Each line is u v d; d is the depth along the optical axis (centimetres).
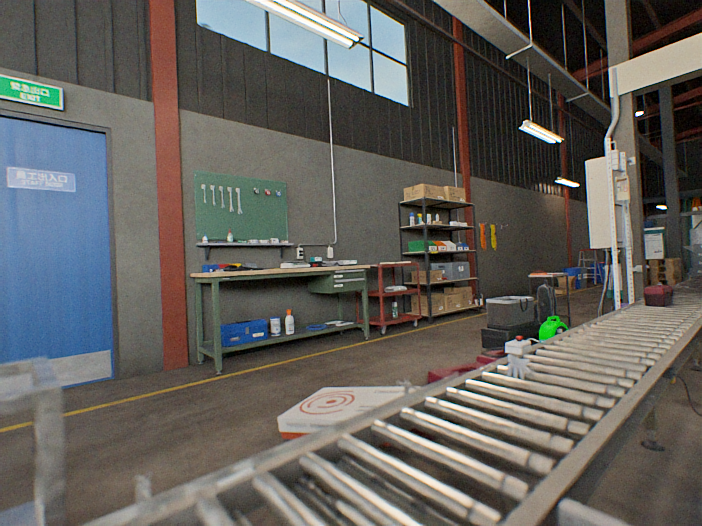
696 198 1459.4
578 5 716.9
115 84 302.8
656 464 141.5
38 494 113.0
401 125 537.8
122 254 297.2
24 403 81.0
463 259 627.7
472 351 328.4
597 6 726.3
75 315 279.4
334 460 114.6
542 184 873.3
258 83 389.6
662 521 111.6
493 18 448.4
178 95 335.3
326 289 378.3
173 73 326.7
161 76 320.0
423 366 288.7
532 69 575.1
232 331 322.5
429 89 587.7
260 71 391.8
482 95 699.6
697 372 244.4
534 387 153.9
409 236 536.0
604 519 71.9
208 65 354.9
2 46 258.4
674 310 329.3
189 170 334.9
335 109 458.7
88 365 283.1
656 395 159.4
